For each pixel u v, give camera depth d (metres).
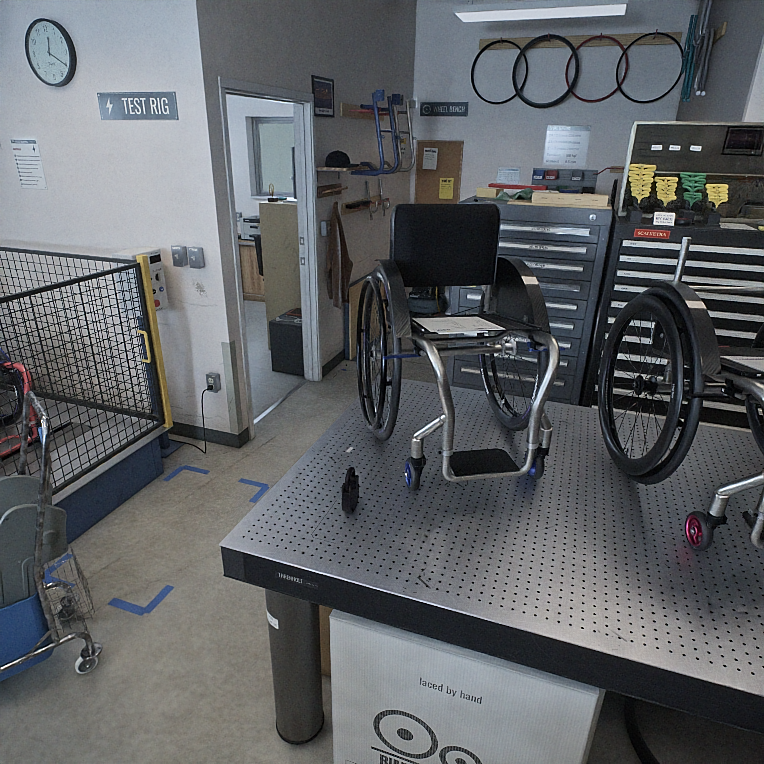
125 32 2.719
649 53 4.891
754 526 1.301
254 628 2.216
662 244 2.518
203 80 2.678
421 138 5.808
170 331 3.338
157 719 1.860
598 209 2.684
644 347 2.740
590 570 1.360
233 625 2.228
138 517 2.851
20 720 1.847
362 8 4.231
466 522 1.525
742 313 2.538
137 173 2.999
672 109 4.987
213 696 1.941
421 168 5.911
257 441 3.592
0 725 1.830
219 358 3.289
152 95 2.793
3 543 1.731
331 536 1.461
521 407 2.198
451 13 5.288
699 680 1.095
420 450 1.556
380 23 4.600
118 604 2.314
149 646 2.128
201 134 2.786
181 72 2.699
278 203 4.571
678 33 4.756
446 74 5.501
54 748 1.765
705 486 1.706
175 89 2.743
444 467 1.537
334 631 1.452
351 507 1.530
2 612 1.767
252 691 1.962
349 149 4.397
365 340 2.124
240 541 1.436
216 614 2.278
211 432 3.535
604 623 1.209
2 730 1.815
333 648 1.480
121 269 2.689
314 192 3.921
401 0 4.968
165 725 1.842
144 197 3.042
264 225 4.689
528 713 1.332
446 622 1.265
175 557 2.584
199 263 3.025
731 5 3.344
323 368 4.561
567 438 1.972
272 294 4.918
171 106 2.781
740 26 3.020
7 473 2.743
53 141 3.106
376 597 1.310
